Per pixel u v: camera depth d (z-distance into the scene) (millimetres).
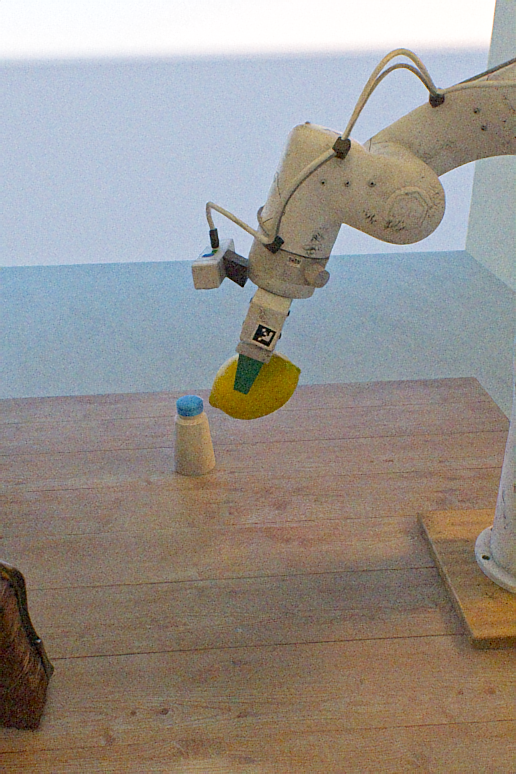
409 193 580
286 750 593
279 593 763
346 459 1007
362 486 944
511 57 4453
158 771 579
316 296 4552
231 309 4367
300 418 1122
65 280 5018
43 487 962
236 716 624
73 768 584
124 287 4834
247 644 699
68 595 769
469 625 693
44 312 4405
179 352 3764
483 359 3576
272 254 624
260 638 706
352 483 951
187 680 661
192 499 927
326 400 1177
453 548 798
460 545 802
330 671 666
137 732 613
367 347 3758
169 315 4297
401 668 668
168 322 4186
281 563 807
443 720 616
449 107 647
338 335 3926
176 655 689
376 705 631
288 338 3905
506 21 4512
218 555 823
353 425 1097
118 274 5121
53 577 796
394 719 618
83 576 796
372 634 707
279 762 584
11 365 3663
